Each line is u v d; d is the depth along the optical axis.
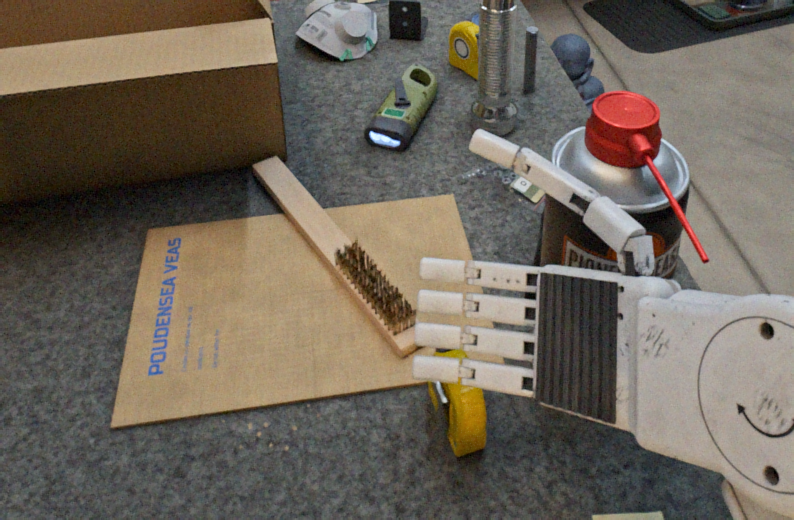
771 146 2.179
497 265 0.520
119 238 0.776
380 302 0.662
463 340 0.517
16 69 0.702
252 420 0.605
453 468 0.570
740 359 0.343
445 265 0.527
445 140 0.908
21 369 0.647
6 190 0.814
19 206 0.819
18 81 0.678
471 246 0.761
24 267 0.745
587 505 0.546
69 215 0.806
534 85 0.991
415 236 0.769
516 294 0.709
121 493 0.557
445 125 0.933
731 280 1.761
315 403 0.617
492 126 0.904
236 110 0.834
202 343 0.662
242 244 0.762
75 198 0.829
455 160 0.876
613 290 0.449
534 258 0.720
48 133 0.796
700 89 2.429
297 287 0.714
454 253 0.748
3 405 0.618
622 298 0.445
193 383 0.629
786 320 0.331
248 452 0.582
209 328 0.676
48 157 0.808
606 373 0.439
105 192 0.836
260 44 0.736
